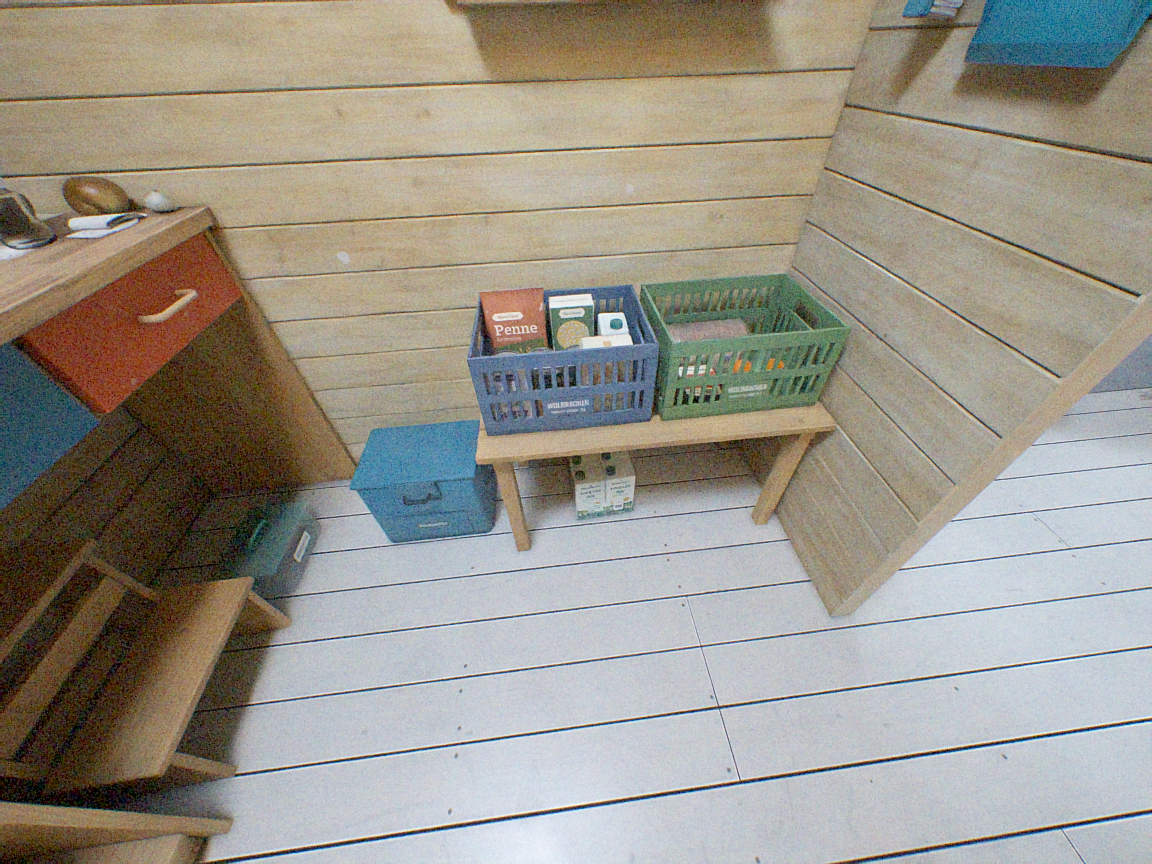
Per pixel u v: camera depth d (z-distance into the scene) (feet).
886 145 2.572
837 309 3.148
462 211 3.101
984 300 2.079
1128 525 4.196
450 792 2.812
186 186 2.806
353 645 3.522
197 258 2.864
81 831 2.014
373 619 3.677
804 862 2.536
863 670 3.295
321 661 3.435
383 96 2.598
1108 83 1.562
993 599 3.682
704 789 2.797
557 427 3.200
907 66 2.381
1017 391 1.968
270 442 4.352
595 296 3.480
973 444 2.204
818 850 2.572
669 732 3.028
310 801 2.795
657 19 2.494
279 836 2.674
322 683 3.315
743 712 3.107
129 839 2.382
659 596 3.770
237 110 2.567
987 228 2.034
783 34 2.606
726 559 4.023
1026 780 2.790
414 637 3.558
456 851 2.605
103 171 2.707
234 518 4.511
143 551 3.932
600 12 2.446
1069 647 3.383
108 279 2.178
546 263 3.441
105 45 2.317
